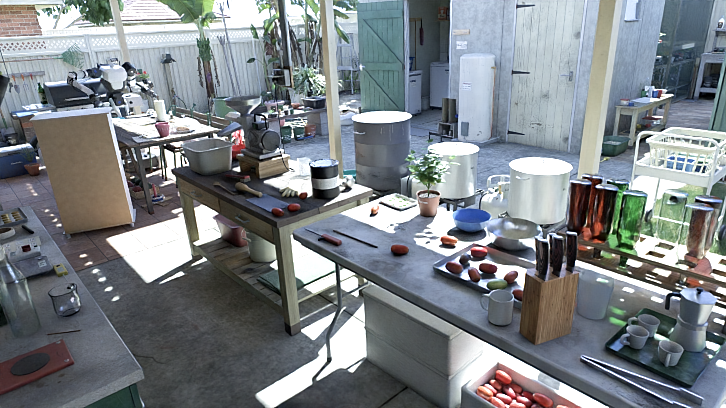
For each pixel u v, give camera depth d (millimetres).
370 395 2367
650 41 6879
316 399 2357
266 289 3034
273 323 2975
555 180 3347
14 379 1229
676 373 1357
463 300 1757
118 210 4438
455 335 2096
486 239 2229
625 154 6128
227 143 3509
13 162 6314
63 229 4563
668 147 3345
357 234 2343
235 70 10789
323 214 2808
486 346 2681
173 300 3279
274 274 3166
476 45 6887
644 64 6941
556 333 1521
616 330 1554
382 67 8228
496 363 2262
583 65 5845
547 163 3526
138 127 5320
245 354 2705
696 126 7396
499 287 1781
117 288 3465
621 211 4397
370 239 2283
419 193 2553
